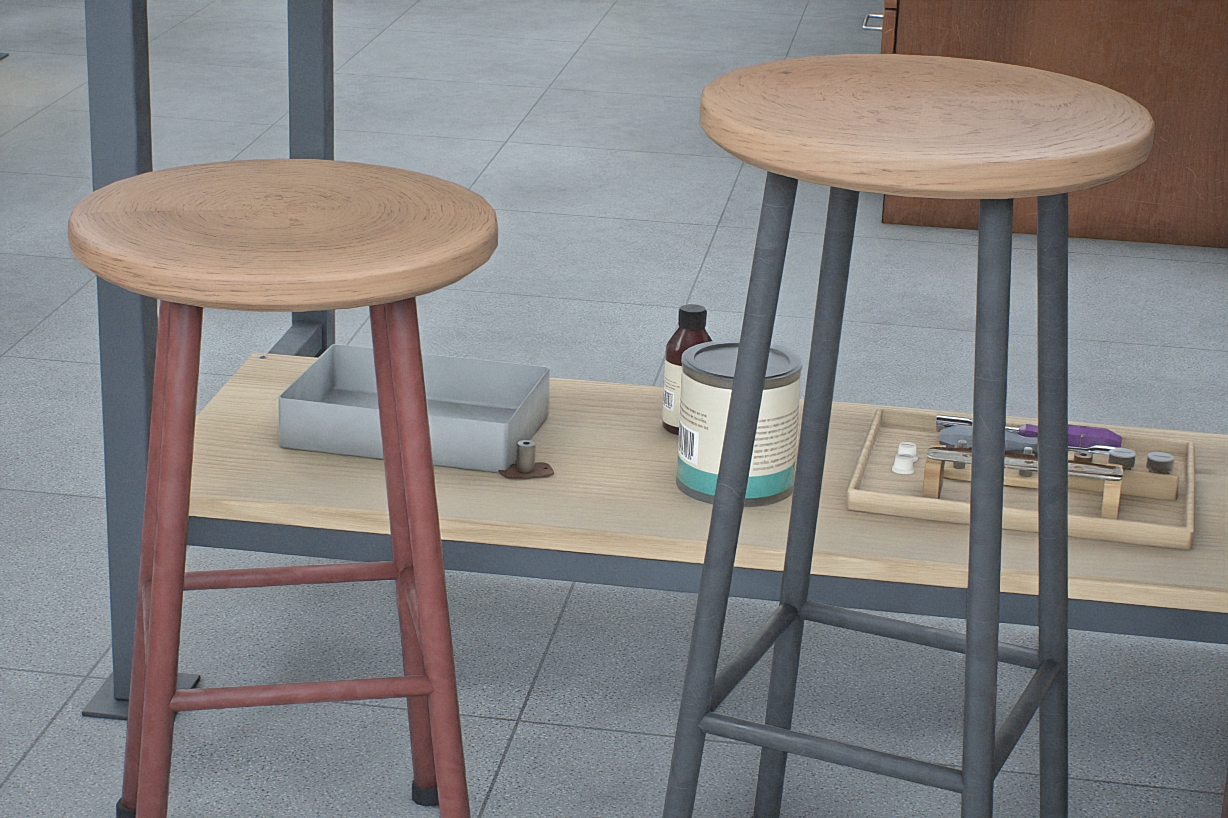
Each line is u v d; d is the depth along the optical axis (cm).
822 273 178.5
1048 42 358.7
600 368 306.9
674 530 213.1
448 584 245.7
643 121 426.0
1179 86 358.0
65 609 237.5
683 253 353.9
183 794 205.2
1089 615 207.4
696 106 437.6
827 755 169.5
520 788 208.0
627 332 320.2
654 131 419.7
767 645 185.0
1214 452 234.9
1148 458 221.5
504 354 310.6
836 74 169.2
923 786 210.6
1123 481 222.1
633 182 388.8
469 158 399.1
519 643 233.8
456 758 178.3
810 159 152.4
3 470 269.5
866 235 365.5
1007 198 152.0
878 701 225.1
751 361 164.5
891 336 322.3
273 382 244.2
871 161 150.6
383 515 214.1
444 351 310.9
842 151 151.3
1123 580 206.4
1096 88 167.7
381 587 244.5
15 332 312.1
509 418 235.9
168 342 167.1
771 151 154.3
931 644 187.1
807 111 158.9
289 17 256.3
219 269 160.3
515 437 225.3
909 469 225.6
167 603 170.9
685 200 380.1
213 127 412.1
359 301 161.6
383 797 205.8
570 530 212.3
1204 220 364.2
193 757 211.1
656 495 220.3
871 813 206.1
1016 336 324.0
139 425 209.5
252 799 204.8
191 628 234.5
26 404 288.5
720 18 510.2
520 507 216.7
